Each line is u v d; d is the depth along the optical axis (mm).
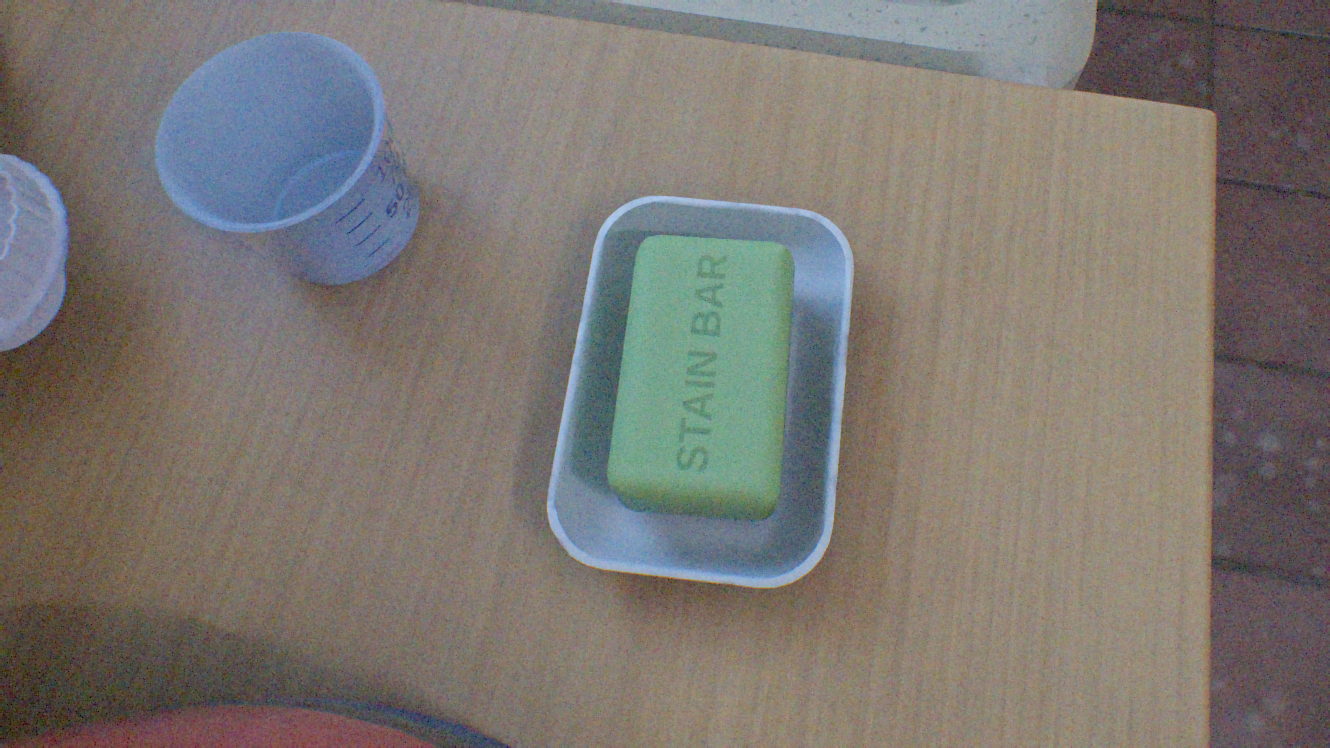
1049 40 439
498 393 367
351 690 330
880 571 340
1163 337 369
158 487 357
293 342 377
